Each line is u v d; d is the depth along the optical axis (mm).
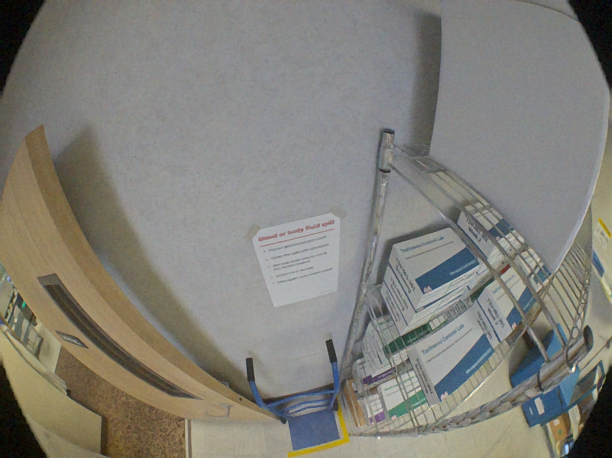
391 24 243
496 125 155
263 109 297
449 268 406
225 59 237
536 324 1056
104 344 324
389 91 318
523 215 139
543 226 109
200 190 345
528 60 72
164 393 552
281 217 423
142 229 349
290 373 1027
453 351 363
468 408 1024
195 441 1060
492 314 372
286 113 310
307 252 495
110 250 347
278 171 365
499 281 147
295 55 259
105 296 211
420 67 295
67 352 1174
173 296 481
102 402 974
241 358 783
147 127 252
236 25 211
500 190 171
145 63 193
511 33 76
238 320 603
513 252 505
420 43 265
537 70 66
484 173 194
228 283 497
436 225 574
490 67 131
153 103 235
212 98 265
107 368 405
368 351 743
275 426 1252
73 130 177
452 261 419
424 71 300
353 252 539
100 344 306
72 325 236
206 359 743
